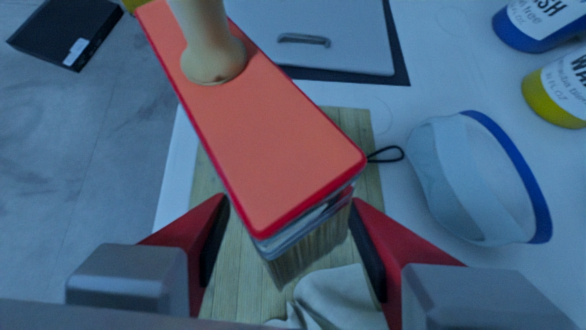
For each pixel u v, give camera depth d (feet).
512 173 1.286
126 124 4.360
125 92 4.627
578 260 1.124
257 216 0.182
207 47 0.246
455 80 1.520
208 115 0.244
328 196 0.205
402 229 0.234
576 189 1.255
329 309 0.968
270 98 0.246
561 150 1.341
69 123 4.356
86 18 5.025
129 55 4.982
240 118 0.236
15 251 3.532
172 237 0.226
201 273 0.228
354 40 1.563
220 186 1.234
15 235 3.616
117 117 4.414
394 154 1.321
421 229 1.170
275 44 1.543
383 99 1.459
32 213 3.742
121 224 3.693
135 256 0.185
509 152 1.313
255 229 0.178
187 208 1.197
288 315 0.996
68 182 3.937
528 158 1.320
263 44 1.542
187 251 0.205
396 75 1.516
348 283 1.068
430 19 1.728
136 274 0.170
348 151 0.203
